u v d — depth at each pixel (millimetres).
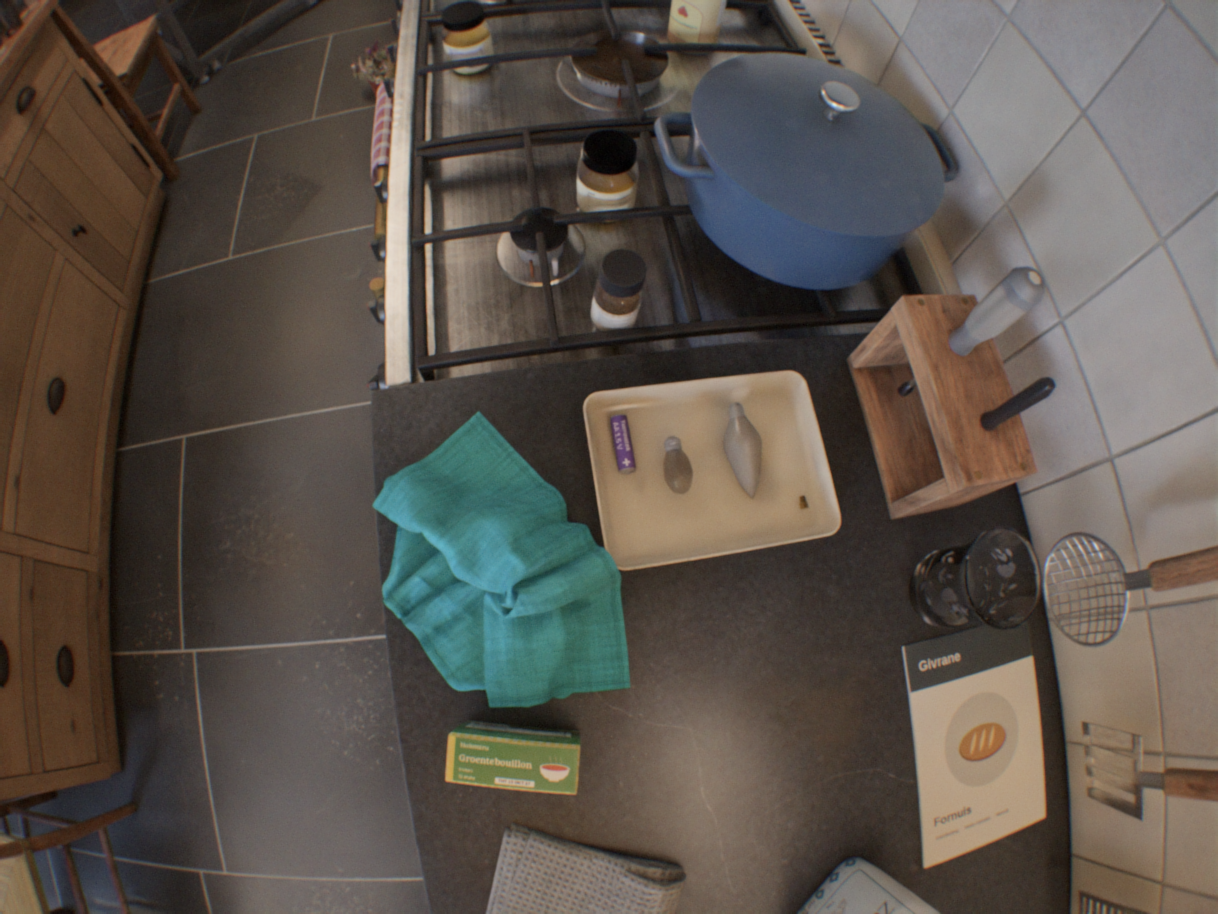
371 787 1213
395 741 1248
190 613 1303
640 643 459
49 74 934
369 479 1420
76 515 1164
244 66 1895
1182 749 288
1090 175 337
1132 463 354
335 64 1876
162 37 2015
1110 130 301
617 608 465
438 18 675
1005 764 427
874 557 484
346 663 1293
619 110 668
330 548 1368
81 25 2158
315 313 1548
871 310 552
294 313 1548
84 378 1234
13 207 911
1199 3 171
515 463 496
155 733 1207
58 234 1100
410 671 447
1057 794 420
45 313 1071
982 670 452
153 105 1846
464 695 443
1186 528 302
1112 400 369
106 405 1328
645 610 467
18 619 902
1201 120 216
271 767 1210
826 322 550
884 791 426
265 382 1486
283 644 1298
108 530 1339
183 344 1515
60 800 1115
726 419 512
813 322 548
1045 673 455
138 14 2120
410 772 424
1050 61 333
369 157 1720
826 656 459
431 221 611
